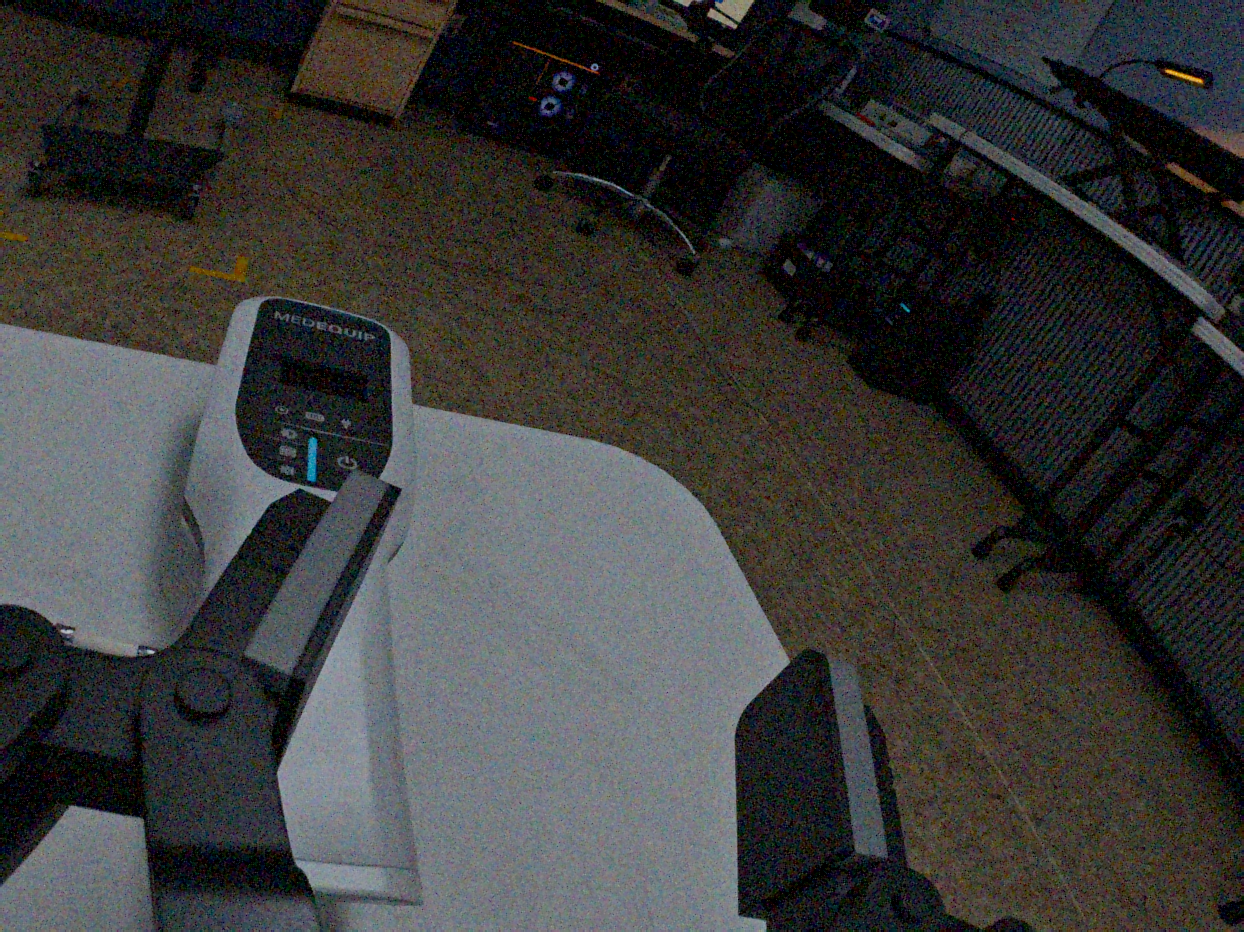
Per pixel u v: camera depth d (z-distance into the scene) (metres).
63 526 0.210
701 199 3.988
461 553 0.293
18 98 1.693
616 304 2.285
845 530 1.826
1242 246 1.951
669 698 0.281
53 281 1.205
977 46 2.969
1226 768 1.731
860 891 0.079
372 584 0.183
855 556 1.750
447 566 0.284
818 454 2.093
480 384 1.613
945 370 2.800
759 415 2.117
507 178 2.827
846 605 1.574
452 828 0.201
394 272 1.835
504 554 0.303
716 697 0.292
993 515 2.357
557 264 2.335
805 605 1.510
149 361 0.289
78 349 0.271
